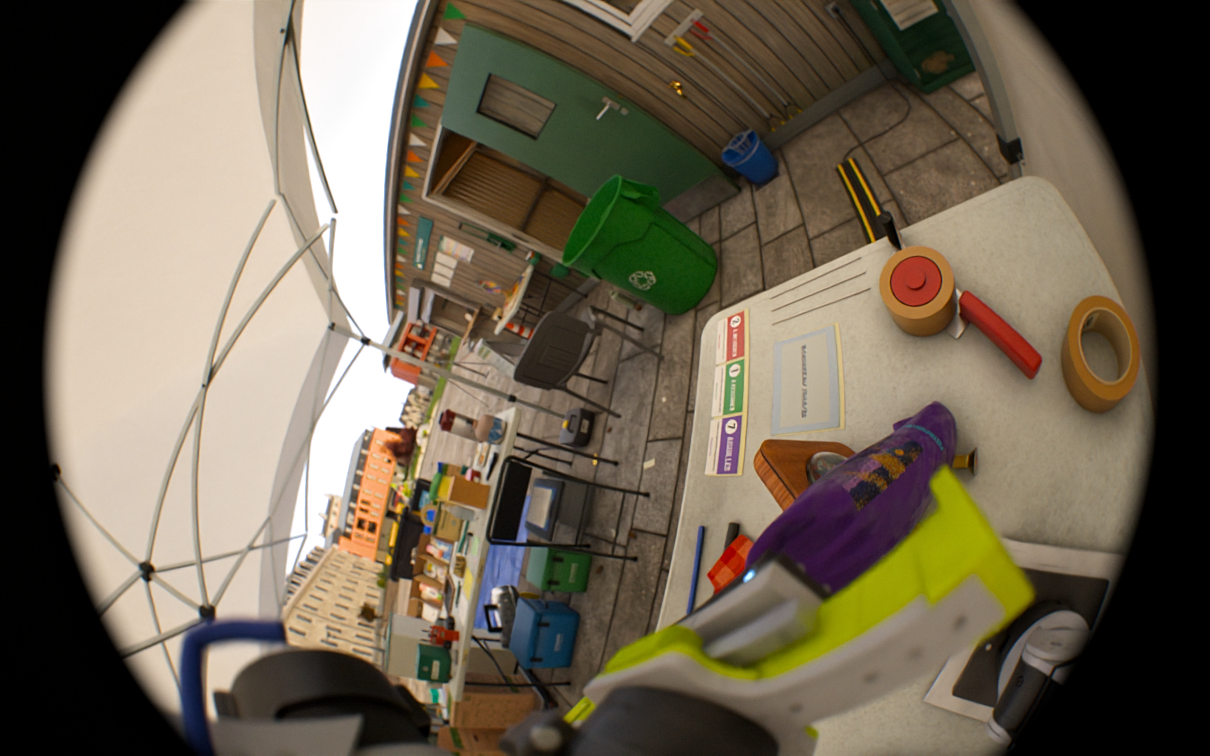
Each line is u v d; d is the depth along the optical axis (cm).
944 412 22.3
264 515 139.0
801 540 15.7
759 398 52.0
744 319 60.9
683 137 187.9
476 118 183.4
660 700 5.4
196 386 86.6
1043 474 11.4
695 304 198.7
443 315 556.0
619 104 156.2
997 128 19.7
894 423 28.7
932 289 25.9
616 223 159.6
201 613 30.5
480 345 408.8
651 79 152.0
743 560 41.1
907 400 30.1
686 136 186.2
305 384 180.6
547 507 168.2
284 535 145.7
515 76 145.9
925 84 68.2
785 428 45.4
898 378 32.0
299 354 171.8
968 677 8.0
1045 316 13.7
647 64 142.7
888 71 89.1
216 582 81.3
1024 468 13.9
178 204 35.1
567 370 195.8
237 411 119.0
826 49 97.5
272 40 24.3
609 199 199.7
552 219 365.3
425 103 176.3
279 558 137.8
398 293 463.8
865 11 58.3
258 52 25.2
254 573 118.3
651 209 166.7
